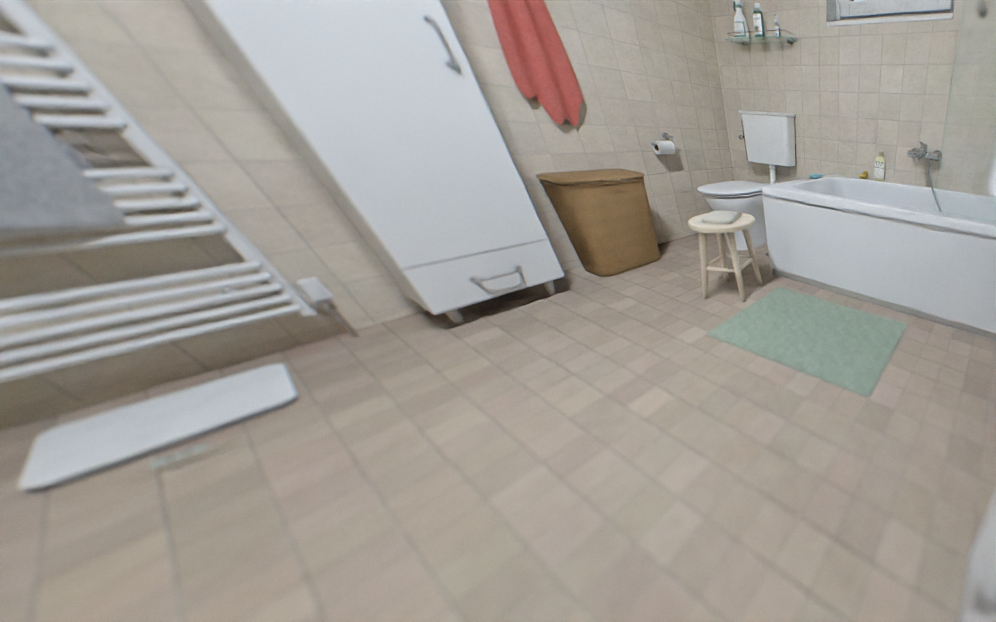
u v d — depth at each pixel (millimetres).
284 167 999
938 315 1453
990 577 426
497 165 1204
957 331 1455
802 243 1635
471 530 657
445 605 557
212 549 602
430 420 874
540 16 1403
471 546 634
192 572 572
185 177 848
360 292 1174
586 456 813
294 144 978
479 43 1286
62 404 819
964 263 1296
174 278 859
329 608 544
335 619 533
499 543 640
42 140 709
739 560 642
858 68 1857
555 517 688
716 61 2244
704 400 1001
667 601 581
